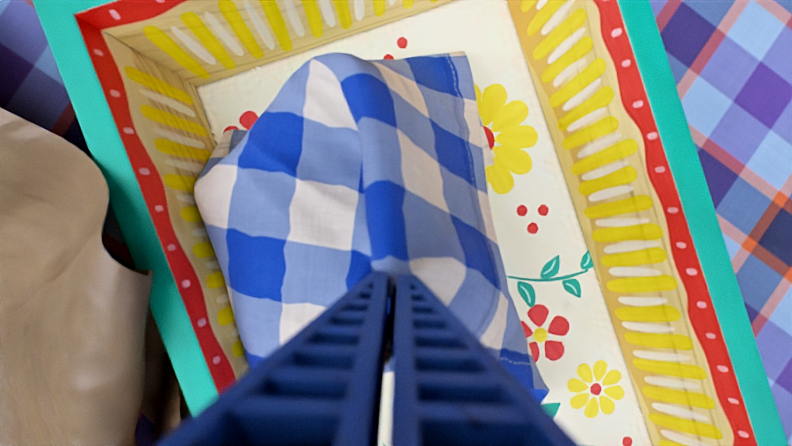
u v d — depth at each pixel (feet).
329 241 0.552
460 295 0.444
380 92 0.509
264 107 0.703
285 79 0.703
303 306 0.569
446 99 0.640
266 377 0.199
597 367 0.745
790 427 0.776
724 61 0.747
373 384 0.197
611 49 0.584
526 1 0.680
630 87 0.579
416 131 0.529
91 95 0.527
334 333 0.255
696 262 0.578
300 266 0.556
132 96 0.569
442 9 0.711
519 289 0.734
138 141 0.555
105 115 0.528
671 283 0.620
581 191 0.708
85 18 0.533
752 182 0.756
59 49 0.523
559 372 0.742
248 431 0.172
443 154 0.562
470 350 0.236
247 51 0.663
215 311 0.587
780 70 0.752
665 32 0.740
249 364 0.597
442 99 0.636
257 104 0.702
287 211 0.553
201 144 0.665
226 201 0.561
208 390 0.546
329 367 0.228
